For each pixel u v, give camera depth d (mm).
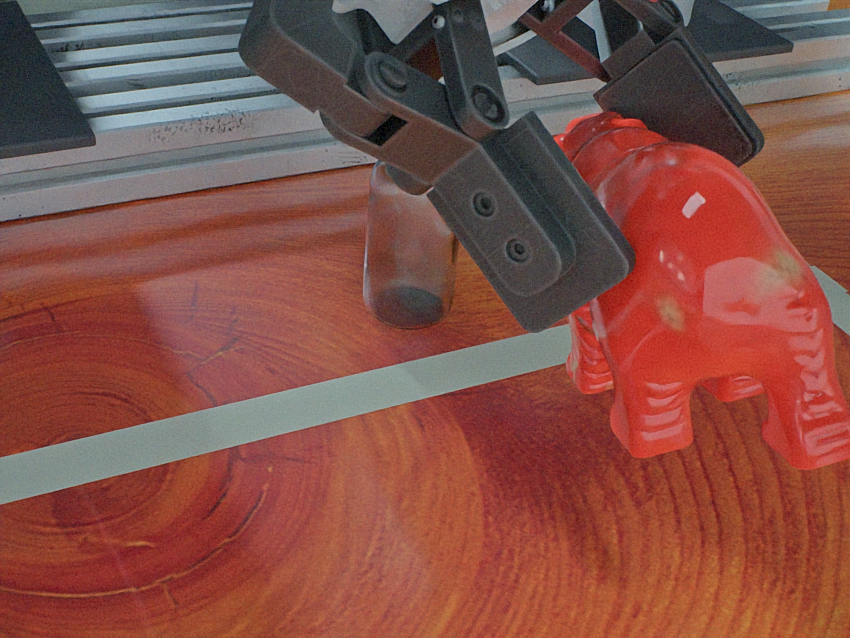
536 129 247
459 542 411
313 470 434
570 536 418
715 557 416
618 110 332
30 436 435
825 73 756
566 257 250
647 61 322
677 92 321
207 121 572
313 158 612
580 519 426
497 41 325
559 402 480
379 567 398
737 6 769
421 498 428
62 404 452
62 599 375
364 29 273
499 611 387
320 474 433
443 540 411
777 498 444
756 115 730
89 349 481
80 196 563
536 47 664
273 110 586
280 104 589
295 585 389
